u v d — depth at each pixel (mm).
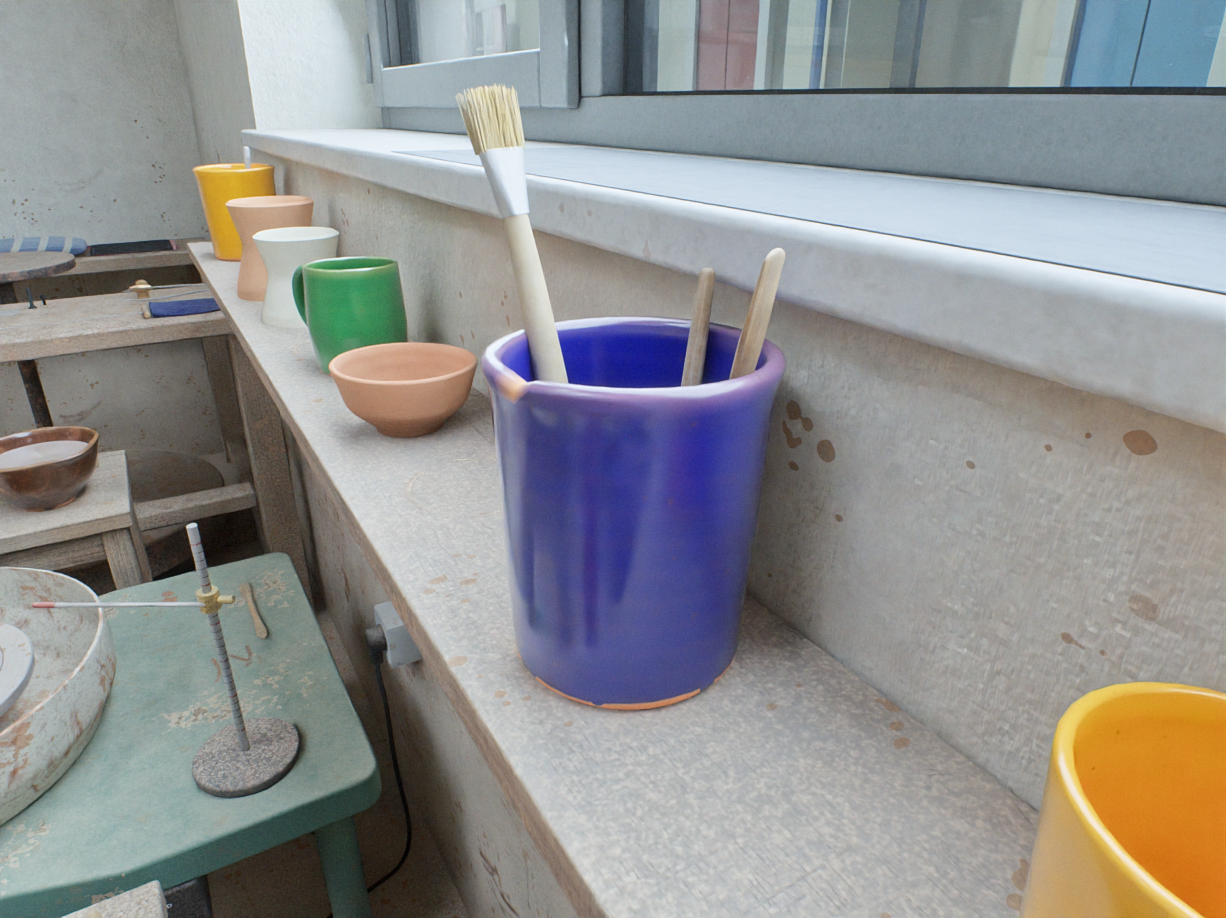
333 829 946
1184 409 184
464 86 1070
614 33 812
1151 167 399
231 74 1525
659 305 409
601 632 290
